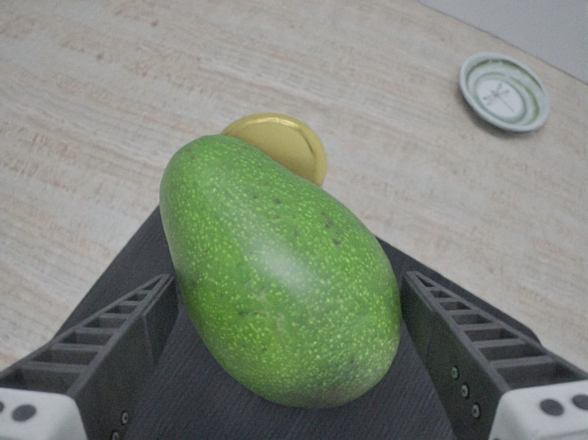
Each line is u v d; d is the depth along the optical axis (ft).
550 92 1.344
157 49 1.273
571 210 1.156
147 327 0.349
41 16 1.312
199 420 0.854
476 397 0.260
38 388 0.254
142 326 0.345
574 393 0.217
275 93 1.232
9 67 1.212
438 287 0.396
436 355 0.342
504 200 1.148
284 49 1.308
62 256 0.985
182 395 0.872
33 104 1.159
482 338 0.311
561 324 1.012
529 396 0.219
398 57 1.335
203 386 0.883
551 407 0.205
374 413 0.887
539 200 1.159
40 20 1.304
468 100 1.193
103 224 1.027
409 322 0.416
